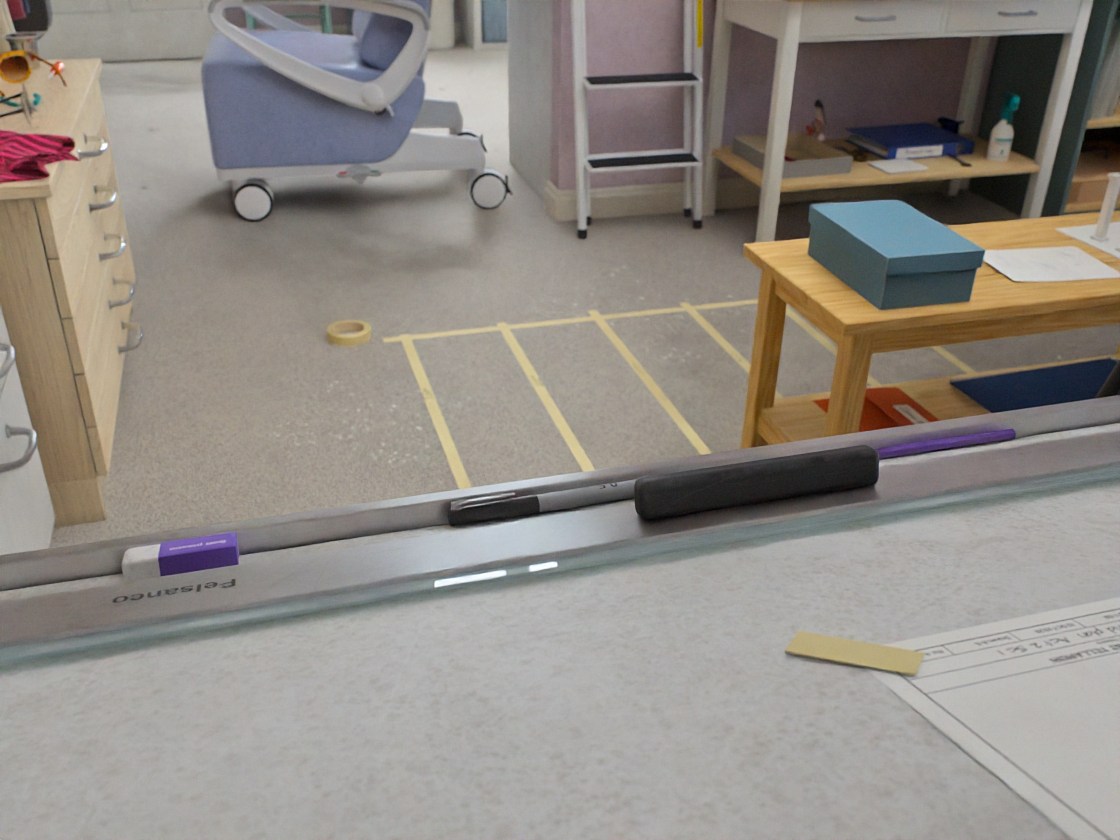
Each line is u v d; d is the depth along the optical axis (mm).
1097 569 484
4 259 1654
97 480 1878
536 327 2681
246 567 522
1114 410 707
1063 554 502
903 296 1644
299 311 2742
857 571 497
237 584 502
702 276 3004
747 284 2957
